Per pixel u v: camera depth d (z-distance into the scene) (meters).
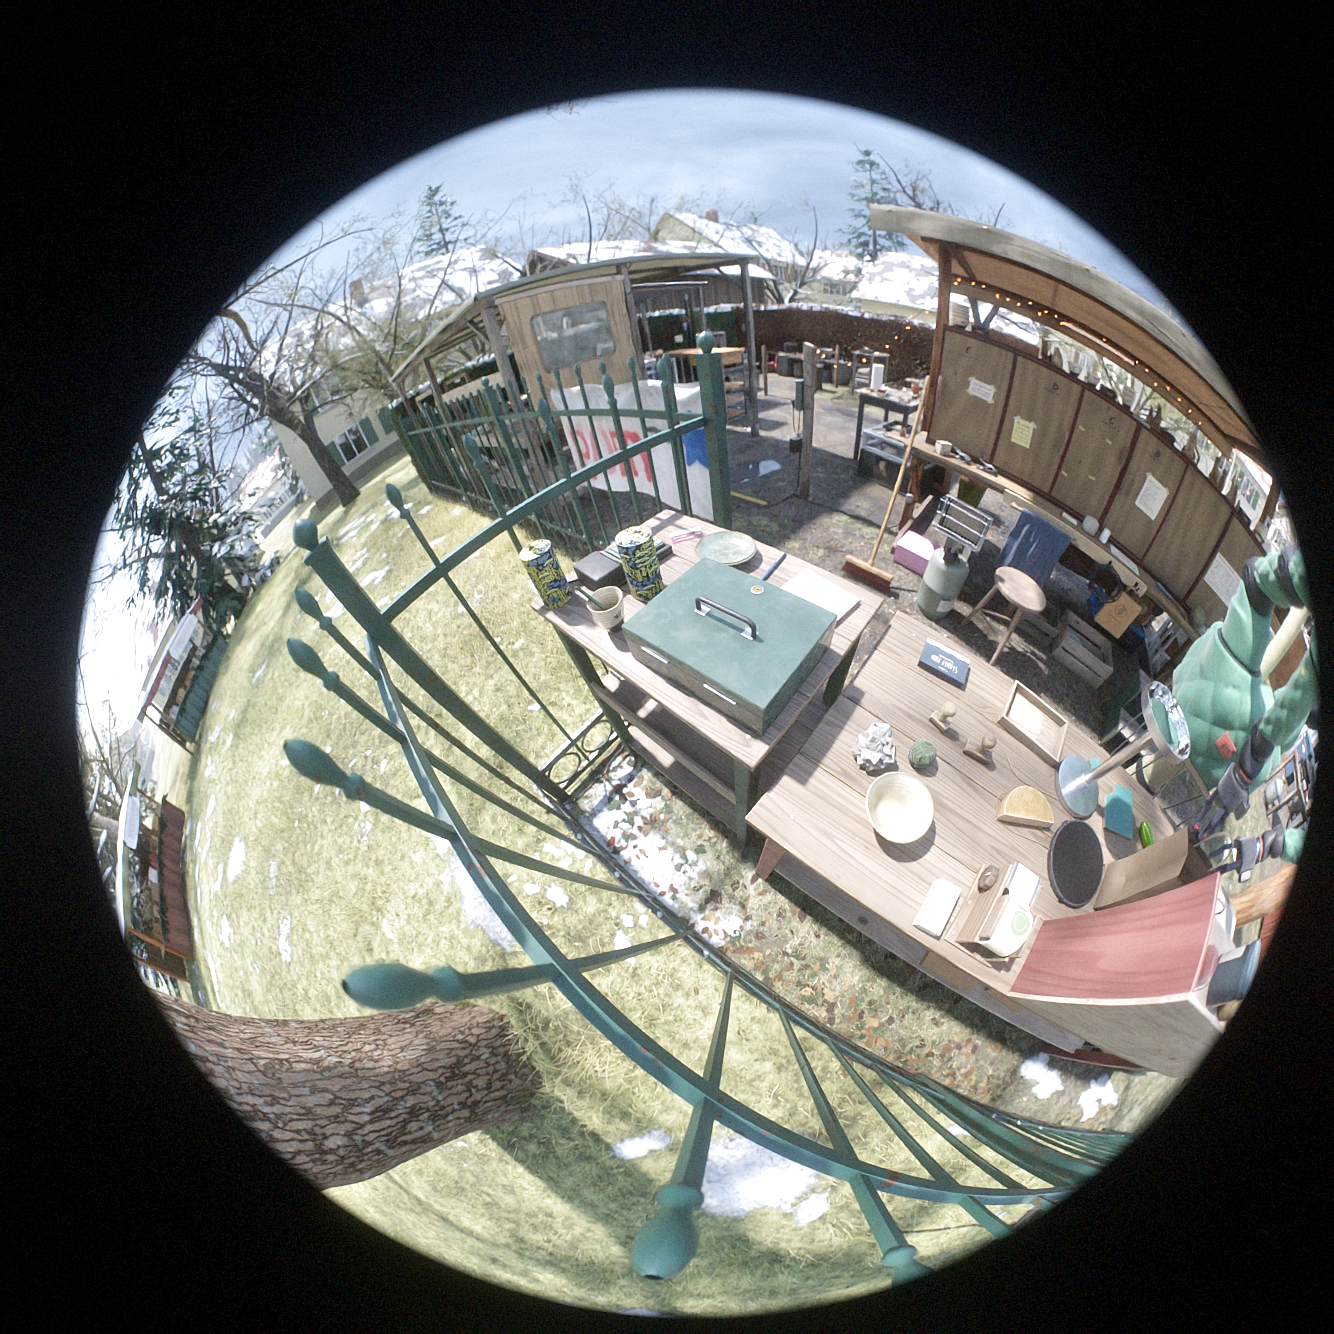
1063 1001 0.229
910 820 0.545
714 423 0.979
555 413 1.400
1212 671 0.240
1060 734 0.579
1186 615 0.756
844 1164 0.136
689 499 1.366
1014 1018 0.657
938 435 1.463
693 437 1.182
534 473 2.804
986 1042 0.762
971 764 0.598
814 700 1.101
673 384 0.961
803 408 2.044
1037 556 1.327
